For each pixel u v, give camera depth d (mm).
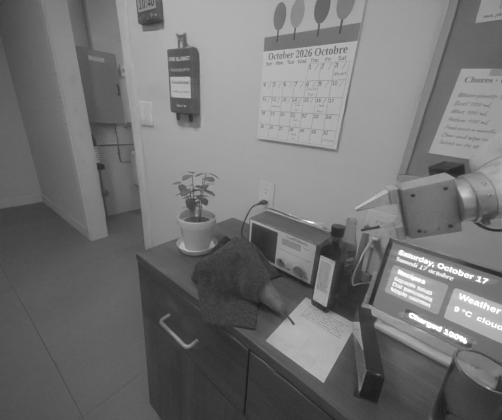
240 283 637
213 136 1101
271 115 883
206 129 1118
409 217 442
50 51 1953
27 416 1141
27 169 3137
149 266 778
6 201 3072
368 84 683
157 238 1655
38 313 1657
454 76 568
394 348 550
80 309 1698
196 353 709
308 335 562
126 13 1270
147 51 1251
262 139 938
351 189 772
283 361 502
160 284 758
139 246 2445
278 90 845
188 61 1040
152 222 1647
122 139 2926
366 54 671
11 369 1325
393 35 629
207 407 737
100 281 1957
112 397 1221
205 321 581
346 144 751
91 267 2111
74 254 2272
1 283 1896
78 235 2581
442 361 521
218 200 1180
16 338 1488
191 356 733
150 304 838
